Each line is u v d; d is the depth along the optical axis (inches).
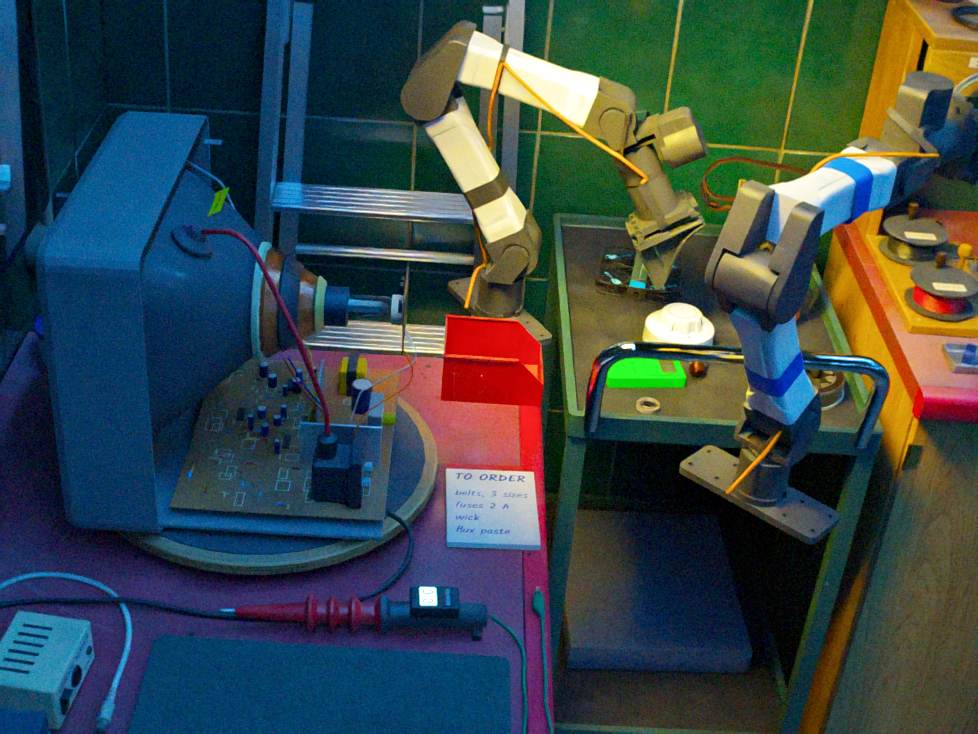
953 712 84.86
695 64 86.09
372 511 59.13
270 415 64.70
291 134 85.84
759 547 106.57
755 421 64.93
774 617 100.12
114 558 58.93
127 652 53.95
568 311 81.30
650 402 73.15
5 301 69.82
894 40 81.88
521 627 57.18
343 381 66.12
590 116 71.82
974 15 78.74
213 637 55.35
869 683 83.51
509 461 67.01
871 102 85.89
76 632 51.89
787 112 87.73
